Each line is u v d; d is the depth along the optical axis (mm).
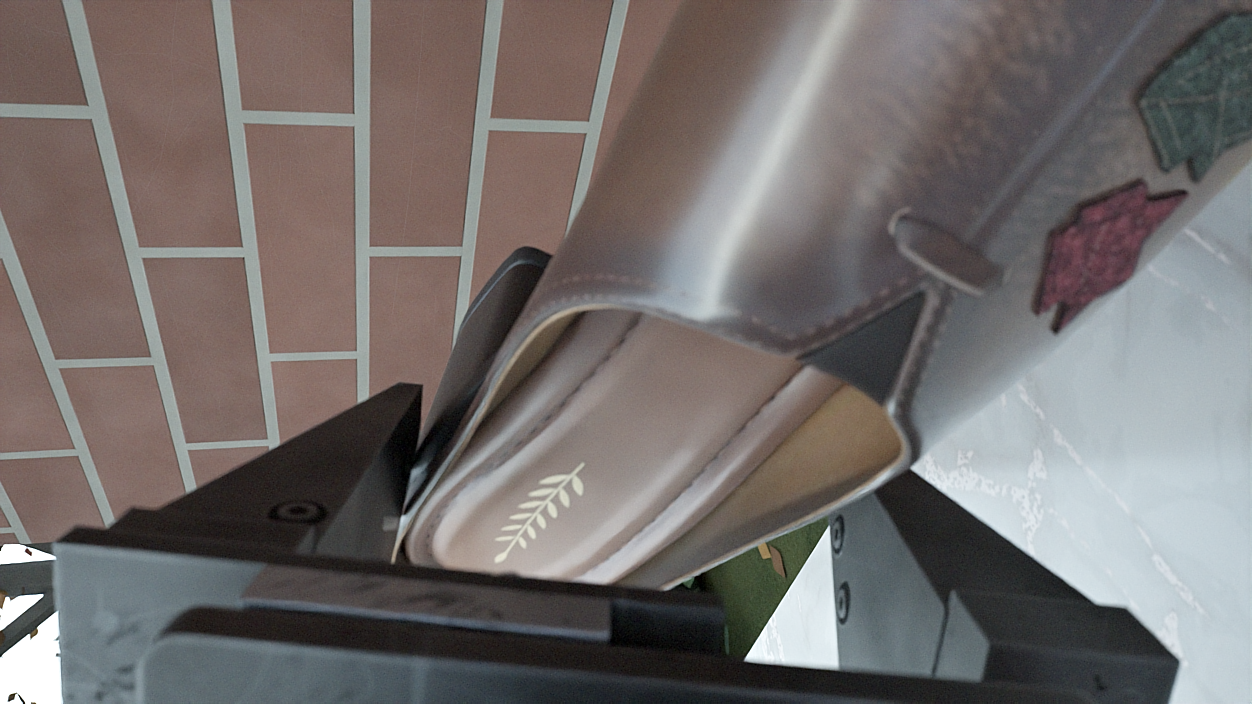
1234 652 235
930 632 139
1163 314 253
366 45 509
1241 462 232
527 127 570
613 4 520
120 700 116
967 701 100
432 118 552
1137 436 263
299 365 689
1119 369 268
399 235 615
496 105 554
